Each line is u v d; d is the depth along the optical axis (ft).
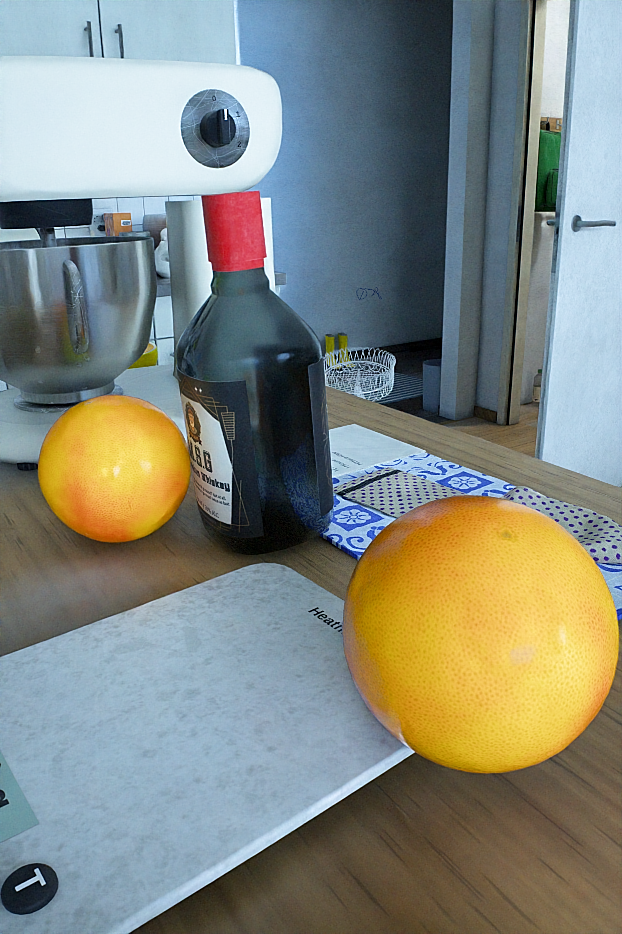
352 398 2.765
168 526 1.716
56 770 0.896
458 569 0.754
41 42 6.448
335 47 14.857
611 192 7.554
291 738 0.946
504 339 11.780
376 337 17.689
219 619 1.222
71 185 2.040
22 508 1.837
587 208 7.342
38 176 1.991
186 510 1.803
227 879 0.810
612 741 1.001
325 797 0.850
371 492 1.827
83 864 0.763
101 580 1.476
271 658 1.115
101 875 0.750
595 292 7.853
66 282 1.992
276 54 14.205
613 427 8.935
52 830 0.807
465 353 12.223
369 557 0.850
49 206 2.072
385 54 15.551
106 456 1.455
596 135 7.119
